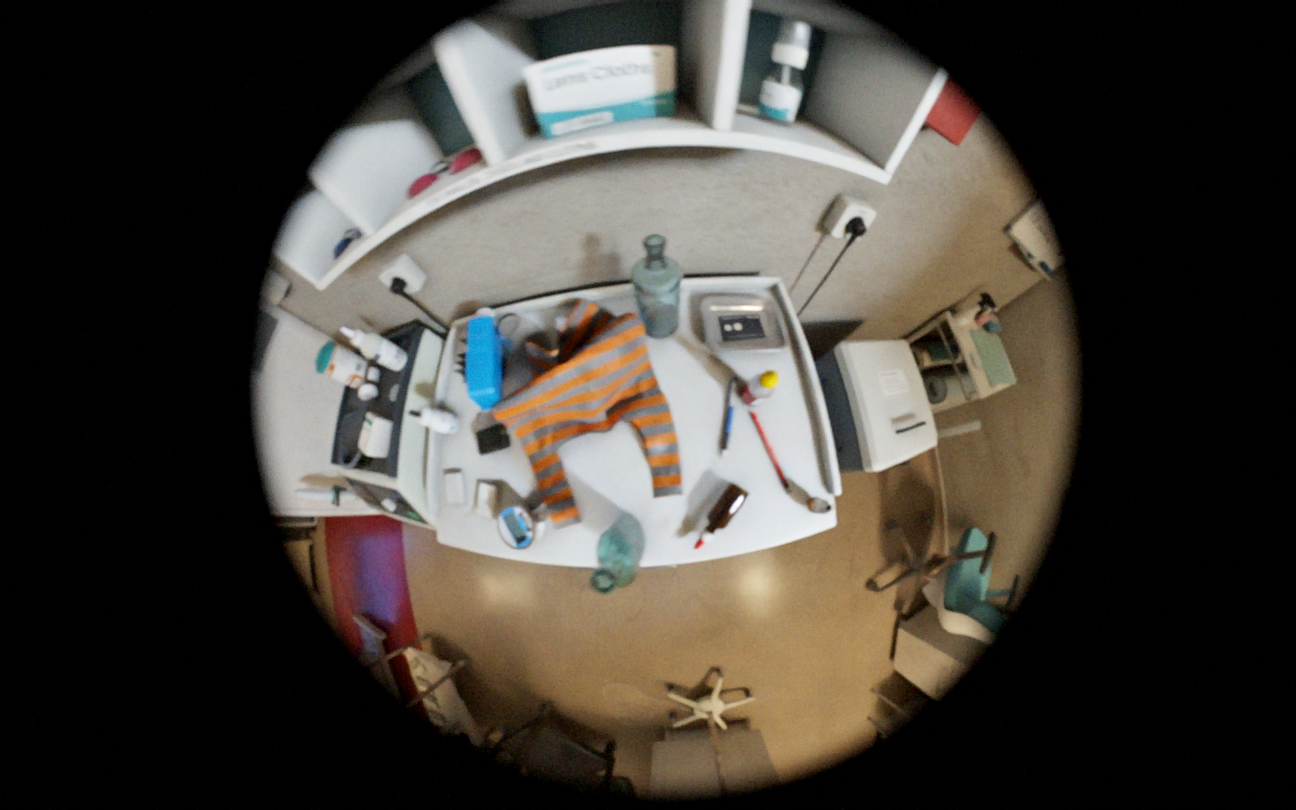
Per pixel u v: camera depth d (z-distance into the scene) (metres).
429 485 0.316
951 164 0.157
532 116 0.129
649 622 0.908
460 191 0.117
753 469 0.356
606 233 0.378
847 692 0.581
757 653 0.807
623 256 0.436
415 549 0.944
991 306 0.413
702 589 0.977
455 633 0.756
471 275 0.388
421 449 0.378
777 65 0.121
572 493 0.345
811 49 0.092
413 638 0.652
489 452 0.339
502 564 0.988
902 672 0.474
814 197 0.310
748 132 0.117
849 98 0.106
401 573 0.852
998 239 0.244
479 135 0.085
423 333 0.413
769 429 0.377
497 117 0.087
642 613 0.928
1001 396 0.604
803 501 0.335
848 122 0.125
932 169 0.185
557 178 0.260
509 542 0.279
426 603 0.804
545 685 0.694
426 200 0.109
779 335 0.425
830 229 0.350
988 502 0.606
